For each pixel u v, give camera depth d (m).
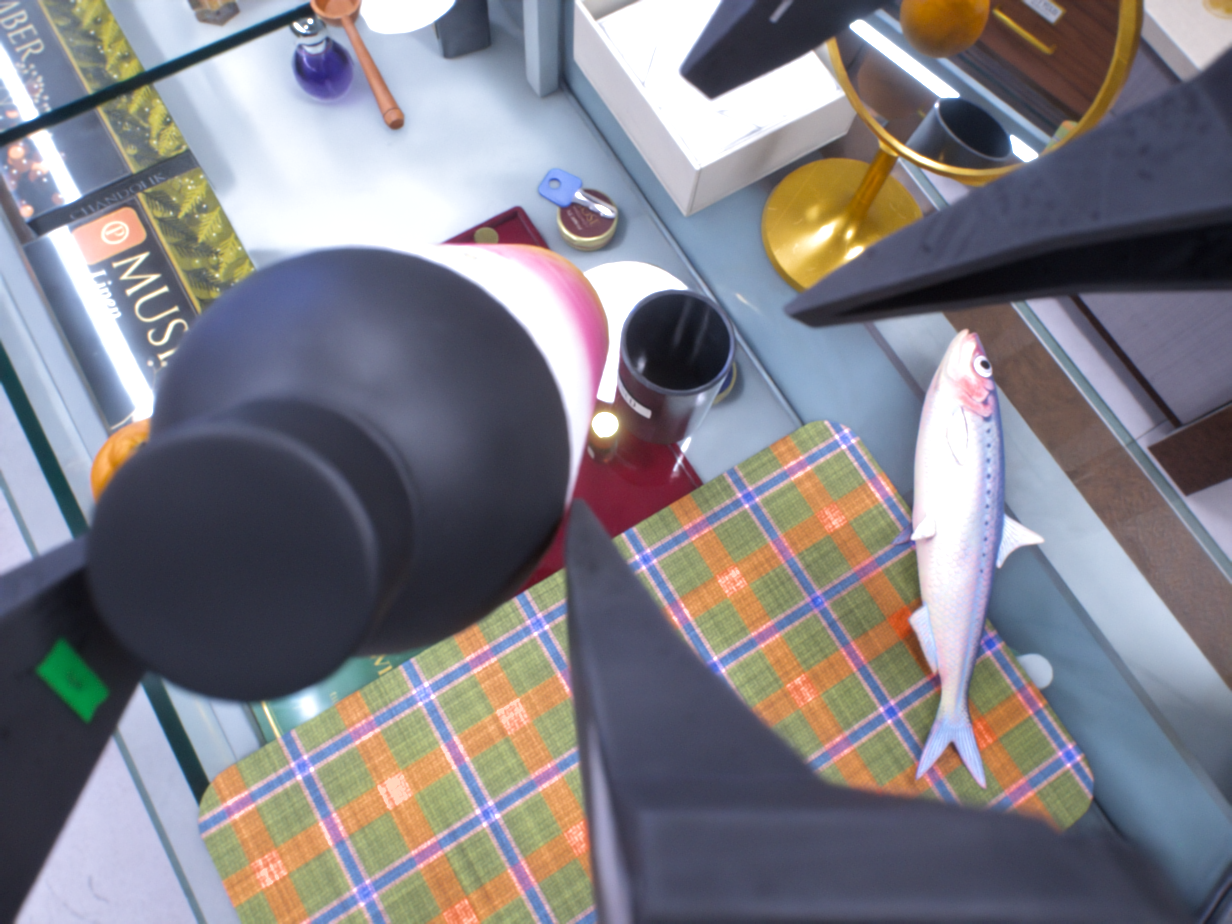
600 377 0.211
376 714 0.485
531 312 0.131
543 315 0.138
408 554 0.090
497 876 0.465
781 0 0.145
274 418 0.081
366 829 0.468
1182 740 0.519
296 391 0.098
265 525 0.079
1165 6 1.121
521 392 0.110
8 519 1.363
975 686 0.507
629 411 0.509
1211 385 1.363
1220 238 0.129
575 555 0.108
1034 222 0.114
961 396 0.519
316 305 0.103
